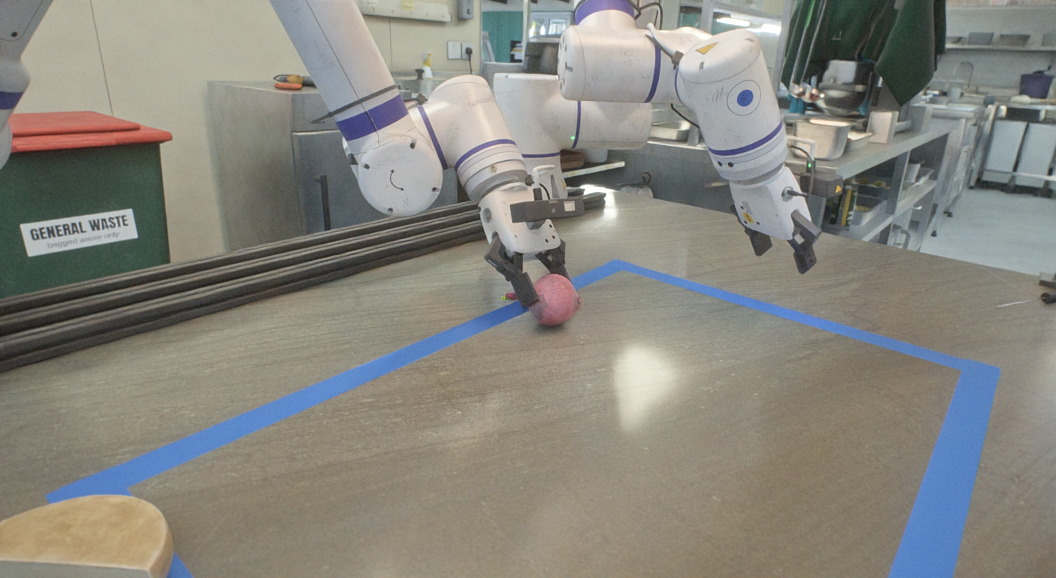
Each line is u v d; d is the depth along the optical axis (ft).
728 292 3.283
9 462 1.743
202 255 8.148
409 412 2.070
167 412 2.009
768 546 1.564
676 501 1.709
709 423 2.086
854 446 1.995
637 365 2.458
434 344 2.555
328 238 3.630
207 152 7.892
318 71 2.244
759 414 2.153
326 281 3.184
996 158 20.251
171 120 7.483
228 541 1.503
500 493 1.709
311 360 2.381
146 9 7.017
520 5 41.204
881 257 4.022
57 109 6.606
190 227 7.947
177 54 7.366
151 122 7.323
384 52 9.566
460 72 10.756
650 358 2.521
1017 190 20.833
